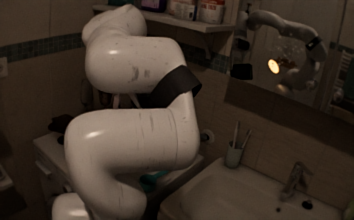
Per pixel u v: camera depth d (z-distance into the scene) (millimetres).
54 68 1189
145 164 338
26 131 1173
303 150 1017
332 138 929
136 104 770
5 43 939
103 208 322
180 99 365
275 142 1085
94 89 1440
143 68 369
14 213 1232
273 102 1046
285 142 1057
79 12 1179
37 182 1317
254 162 1173
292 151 1048
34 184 1303
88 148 306
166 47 381
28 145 1206
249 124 1138
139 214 375
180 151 343
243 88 1109
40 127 1235
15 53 995
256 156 1159
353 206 859
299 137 1014
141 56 366
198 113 1284
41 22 1041
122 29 451
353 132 870
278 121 1053
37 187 1326
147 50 370
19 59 1022
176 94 369
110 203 323
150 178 1020
